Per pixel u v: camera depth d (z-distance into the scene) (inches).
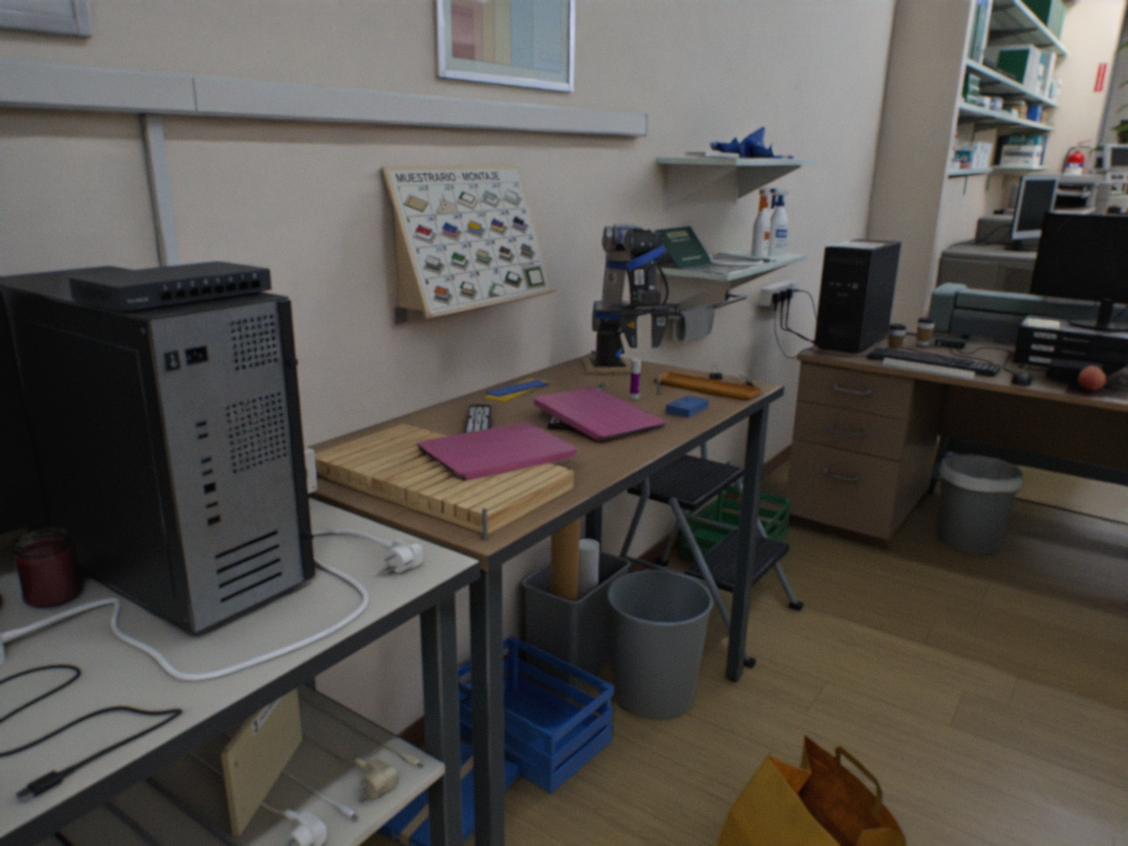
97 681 36.55
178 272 38.83
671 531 119.55
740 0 111.23
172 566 38.74
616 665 89.60
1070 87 301.98
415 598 43.77
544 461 58.83
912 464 129.70
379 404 71.26
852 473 126.51
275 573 42.55
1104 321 121.40
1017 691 94.64
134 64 49.40
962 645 103.36
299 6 57.59
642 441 67.98
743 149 104.66
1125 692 94.79
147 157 50.87
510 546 50.09
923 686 95.24
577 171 88.35
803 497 132.20
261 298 39.29
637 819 75.58
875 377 120.85
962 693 94.12
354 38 61.84
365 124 64.22
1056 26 263.53
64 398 40.80
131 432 37.65
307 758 50.59
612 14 87.99
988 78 201.03
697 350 121.65
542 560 97.85
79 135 47.69
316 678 71.48
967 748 85.38
